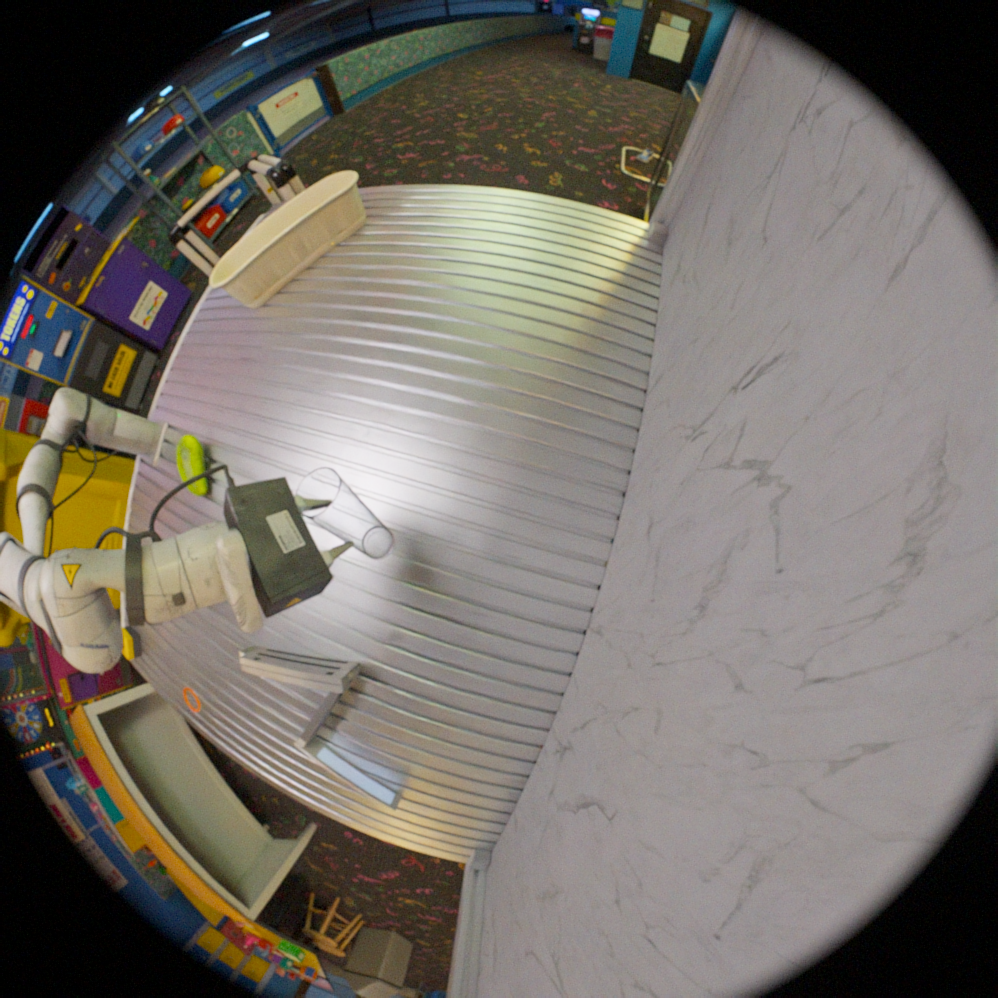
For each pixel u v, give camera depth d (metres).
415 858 1.088
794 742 0.086
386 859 1.083
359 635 0.468
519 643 0.466
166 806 0.483
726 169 0.218
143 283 0.858
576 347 0.503
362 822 0.433
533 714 0.456
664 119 1.545
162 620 0.159
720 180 0.241
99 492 0.729
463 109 1.527
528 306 0.507
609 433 0.489
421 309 0.509
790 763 0.081
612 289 0.511
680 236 0.414
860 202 0.052
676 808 0.133
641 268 0.522
